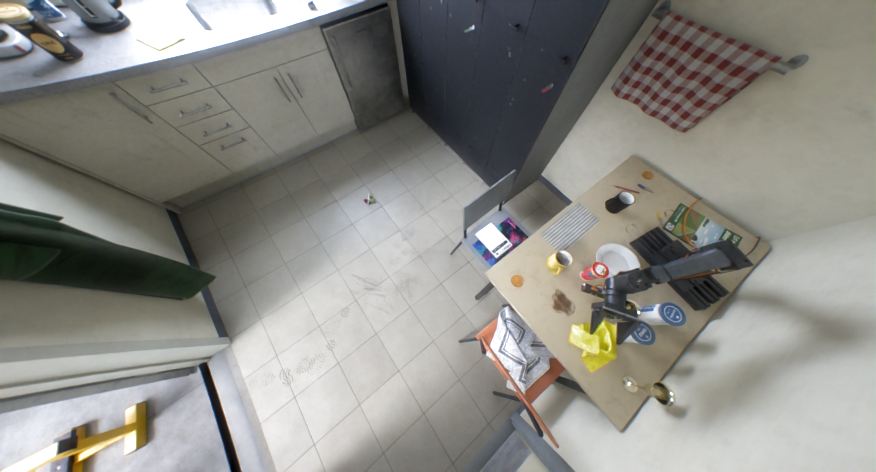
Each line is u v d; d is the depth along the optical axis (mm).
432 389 1504
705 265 710
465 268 1835
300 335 1611
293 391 1485
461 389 1509
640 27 1152
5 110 1215
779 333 799
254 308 1674
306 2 1584
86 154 1436
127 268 1190
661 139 1312
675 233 1167
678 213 1214
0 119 1226
